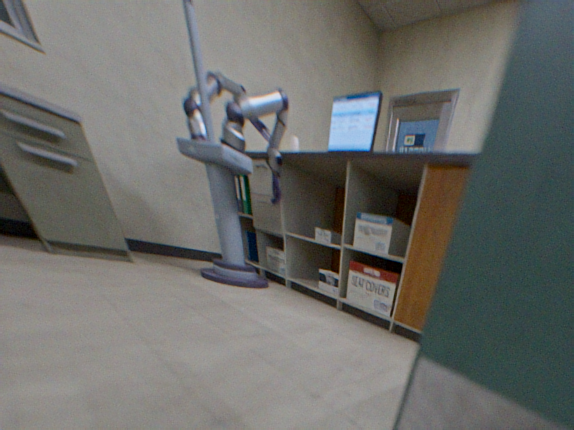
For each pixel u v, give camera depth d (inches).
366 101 63.35
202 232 95.39
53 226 57.07
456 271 17.11
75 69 61.36
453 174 45.73
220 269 74.26
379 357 49.87
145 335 35.30
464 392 19.87
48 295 39.27
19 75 56.91
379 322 72.16
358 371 41.55
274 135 64.44
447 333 19.18
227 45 77.12
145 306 44.63
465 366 19.10
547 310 14.35
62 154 53.43
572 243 12.67
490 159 13.78
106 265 61.88
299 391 31.85
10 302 34.51
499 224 14.51
